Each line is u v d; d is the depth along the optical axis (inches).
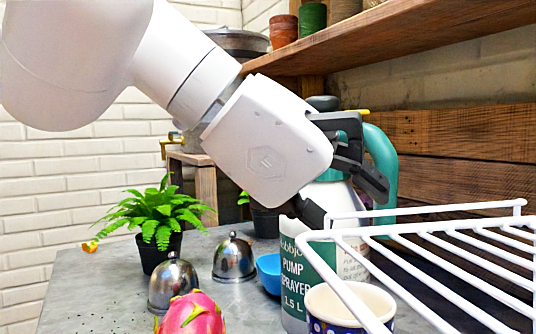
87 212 56.85
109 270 30.20
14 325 54.76
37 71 9.65
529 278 23.15
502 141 23.82
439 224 10.86
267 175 13.97
